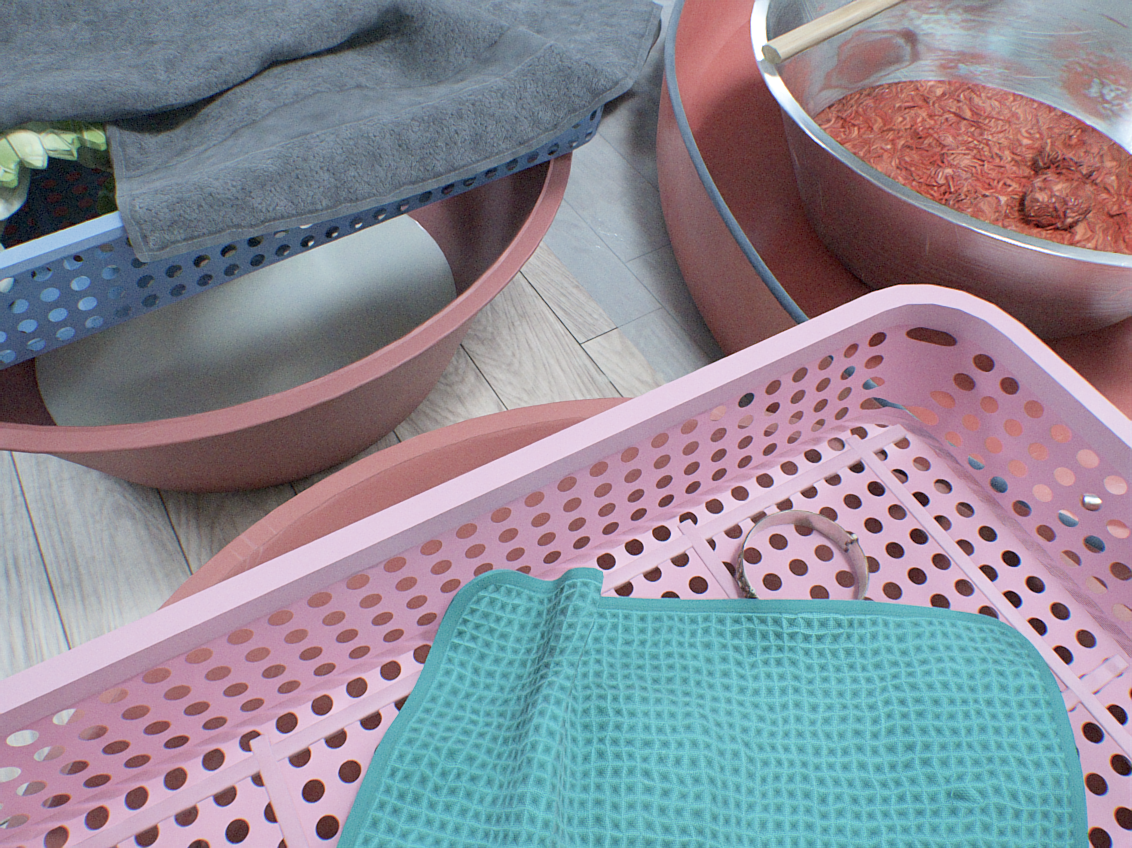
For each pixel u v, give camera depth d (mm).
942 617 407
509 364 765
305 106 485
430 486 474
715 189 709
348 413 576
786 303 643
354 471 459
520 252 559
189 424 474
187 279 508
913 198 641
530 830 321
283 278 800
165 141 494
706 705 377
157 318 768
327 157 475
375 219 568
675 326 796
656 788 349
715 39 1068
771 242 862
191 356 743
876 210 704
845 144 916
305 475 677
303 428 557
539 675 370
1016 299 711
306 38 491
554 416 484
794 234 870
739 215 884
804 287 827
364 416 605
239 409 480
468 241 778
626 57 538
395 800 346
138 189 459
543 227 574
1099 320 745
